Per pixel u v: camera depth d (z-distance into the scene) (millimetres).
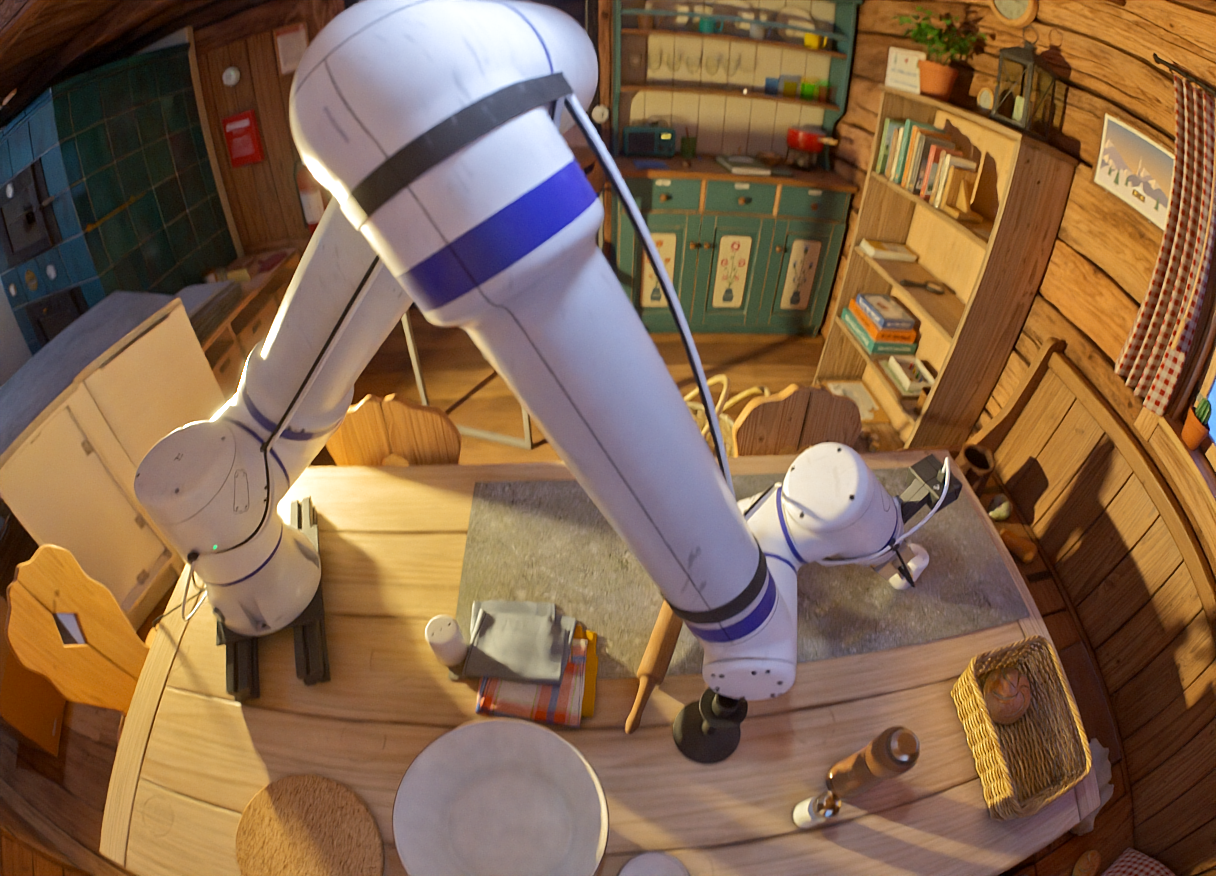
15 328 1693
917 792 524
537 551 855
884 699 634
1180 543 617
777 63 2118
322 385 575
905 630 711
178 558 1642
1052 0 635
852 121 2109
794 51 2064
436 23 195
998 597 730
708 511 376
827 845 496
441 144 216
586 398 311
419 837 483
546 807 553
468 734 560
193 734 589
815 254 2423
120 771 512
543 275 262
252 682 650
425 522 904
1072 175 903
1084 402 986
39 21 559
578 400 312
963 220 1260
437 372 2574
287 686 667
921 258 1757
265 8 1786
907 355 1876
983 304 1221
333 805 538
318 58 194
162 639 700
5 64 630
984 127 1237
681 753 609
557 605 780
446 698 670
